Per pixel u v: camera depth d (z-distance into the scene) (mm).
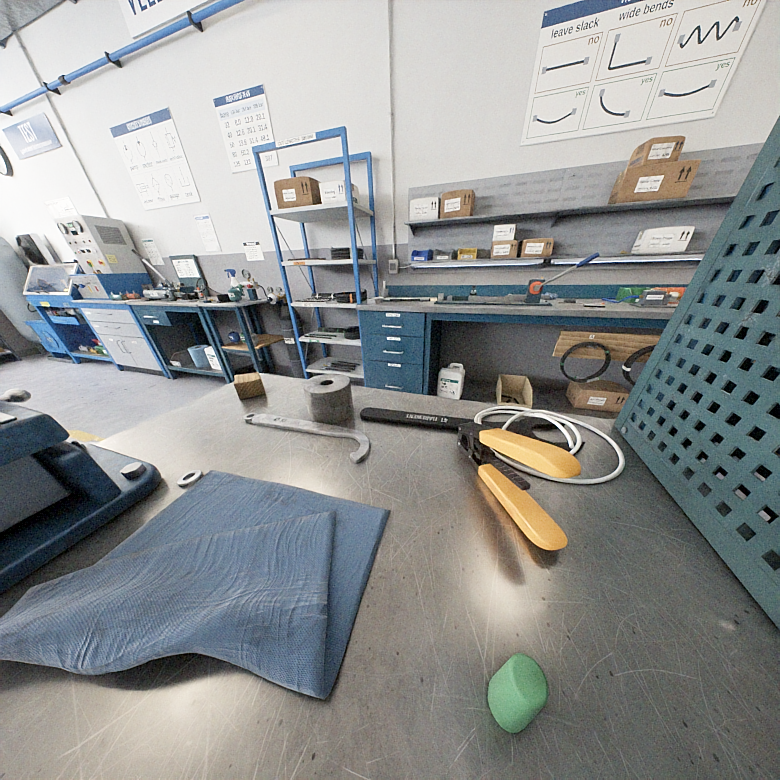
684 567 185
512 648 148
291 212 1664
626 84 1224
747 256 202
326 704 130
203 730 124
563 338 1459
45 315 3151
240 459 303
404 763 114
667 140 1167
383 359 1798
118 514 235
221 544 205
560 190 1471
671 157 1193
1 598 177
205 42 1689
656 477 261
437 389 1924
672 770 111
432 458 297
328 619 160
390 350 1744
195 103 1891
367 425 363
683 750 115
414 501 243
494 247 1581
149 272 2918
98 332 2897
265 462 297
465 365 2209
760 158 203
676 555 192
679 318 261
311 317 2490
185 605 157
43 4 1854
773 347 175
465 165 1565
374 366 1854
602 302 1489
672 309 1210
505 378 1939
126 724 126
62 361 3558
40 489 204
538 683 104
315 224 2038
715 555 192
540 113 1358
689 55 1132
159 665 144
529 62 1290
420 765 113
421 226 1783
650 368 293
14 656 133
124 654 132
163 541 210
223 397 456
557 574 182
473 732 121
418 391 1835
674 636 151
